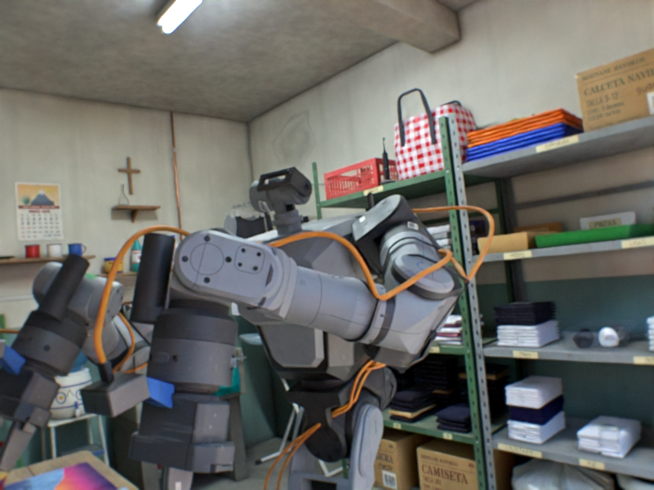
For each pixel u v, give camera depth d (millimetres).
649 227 1772
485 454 2034
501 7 2337
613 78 1642
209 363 471
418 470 2510
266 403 3856
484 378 1995
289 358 933
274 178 958
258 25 2470
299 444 982
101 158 3190
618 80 1631
